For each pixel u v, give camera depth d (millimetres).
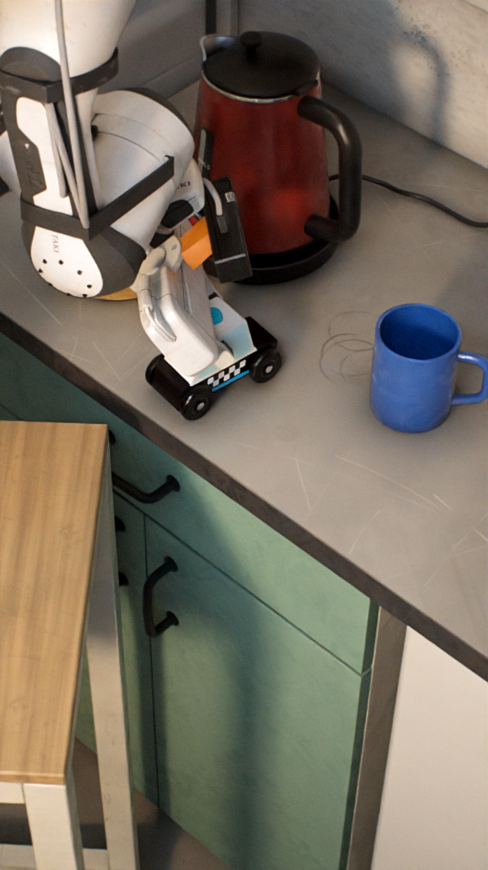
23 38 1135
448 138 1877
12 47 1142
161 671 1941
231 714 1868
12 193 1810
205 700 1897
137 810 2293
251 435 1556
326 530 1476
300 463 1532
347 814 1808
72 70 1142
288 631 1667
